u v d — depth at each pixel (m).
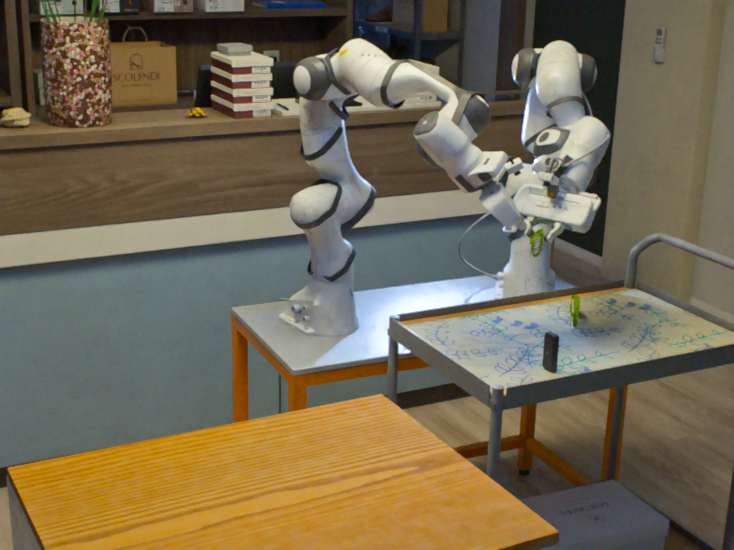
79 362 3.488
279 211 3.623
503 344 2.591
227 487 1.958
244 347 3.100
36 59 4.982
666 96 5.138
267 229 3.622
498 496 1.950
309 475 2.007
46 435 3.508
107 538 1.791
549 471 3.705
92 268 3.420
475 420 4.063
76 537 1.792
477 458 3.781
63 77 3.228
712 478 3.687
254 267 3.669
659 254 5.309
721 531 3.370
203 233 3.524
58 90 3.245
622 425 3.188
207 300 3.626
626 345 2.605
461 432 3.967
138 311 3.528
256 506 1.898
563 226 2.514
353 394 3.992
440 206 3.899
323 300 2.883
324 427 2.195
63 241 3.328
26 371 3.418
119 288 3.478
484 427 4.010
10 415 3.435
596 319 2.767
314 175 3.638
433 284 3.319
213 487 1.957
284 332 2.915
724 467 3.763
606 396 4.295
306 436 2.155
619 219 5.541
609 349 2.578
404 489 1.966
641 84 5.280
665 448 3.887
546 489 3.589
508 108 3.892
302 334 2.904
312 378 2.712
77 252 3.357
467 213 3.960
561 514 2.815
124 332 3.527
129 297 3.501
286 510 1.888
